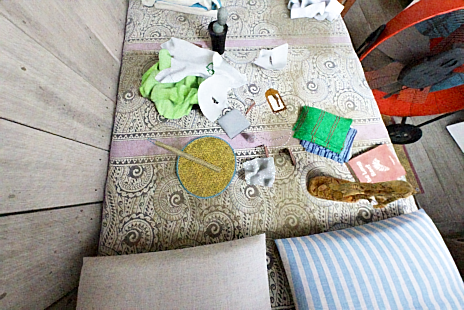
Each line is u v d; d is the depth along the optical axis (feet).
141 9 2.383
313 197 1.692
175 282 1.145
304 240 1.399
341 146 1.693
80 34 1.656
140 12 2.366
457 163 3.726
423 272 1.212
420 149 3.797
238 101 1.992
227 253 1.276
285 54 2.144
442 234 3.080
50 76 1.315
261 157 1.799
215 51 2.136
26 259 1.068
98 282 1.167
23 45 1.141
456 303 1.167
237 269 1.203
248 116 1.944
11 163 1.022
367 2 5.230
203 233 1.567
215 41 1.972
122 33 2.429
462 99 2.726
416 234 1.352
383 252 1.269
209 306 1.086
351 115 2.004
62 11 1.470
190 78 1.820
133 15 2.356
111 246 1.512
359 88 2.117
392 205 1.706
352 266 1.228
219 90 1.863
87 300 1.128
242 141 1.848
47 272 1.187
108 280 1.167
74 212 1.438
